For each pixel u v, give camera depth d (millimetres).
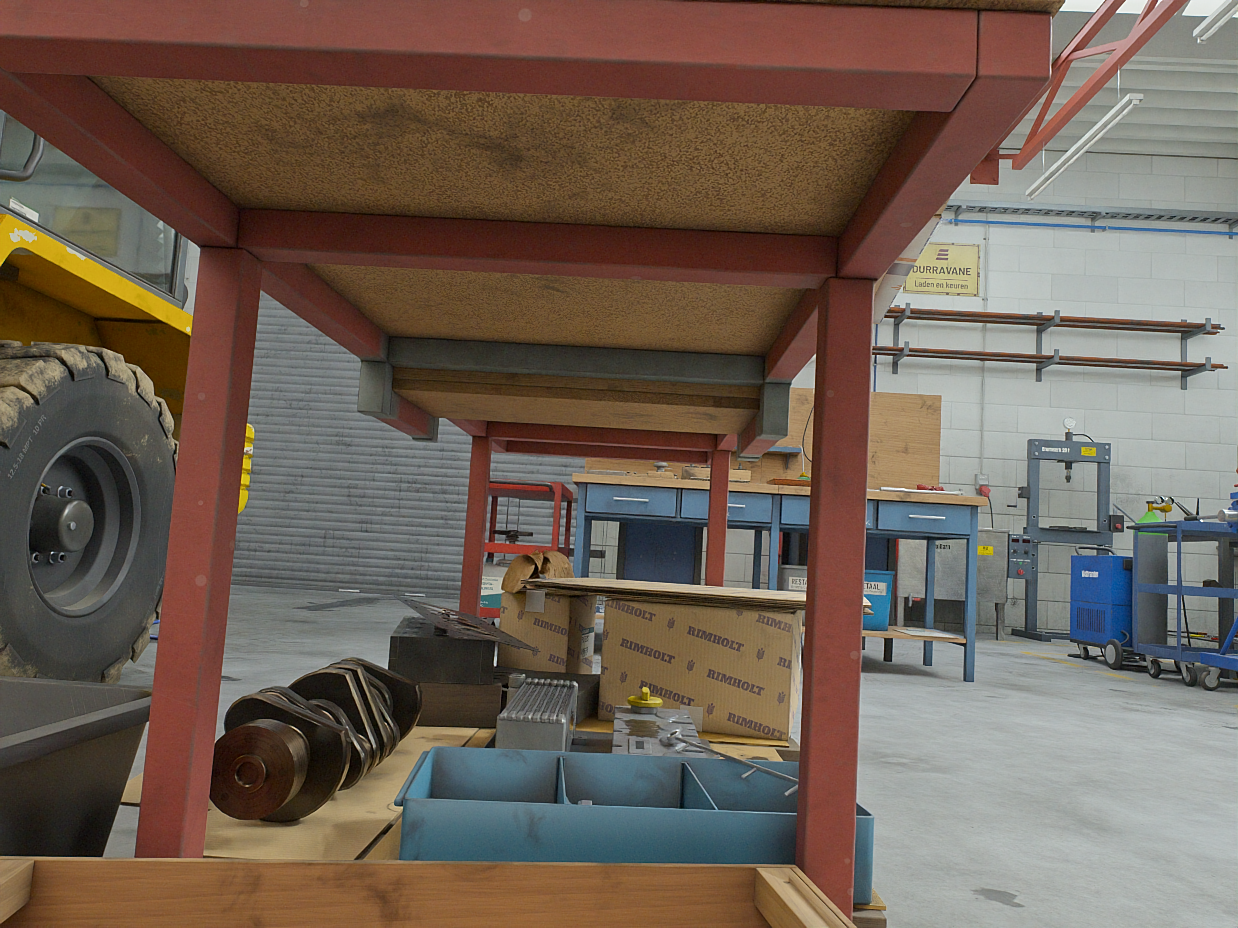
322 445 8175
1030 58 538
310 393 8235
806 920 722
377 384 1506
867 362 913
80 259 2239
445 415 1825
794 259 929
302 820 1100
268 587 8079
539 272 971
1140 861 1624
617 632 1884
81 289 2541
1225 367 7777
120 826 1474
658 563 5009
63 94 666
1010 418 8054
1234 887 1513
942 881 1454
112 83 703
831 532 898
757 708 1798
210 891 768
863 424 907
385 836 1060
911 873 1483
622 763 1161
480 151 783
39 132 696
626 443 2452
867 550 4978
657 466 4476
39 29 561
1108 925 1310
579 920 813
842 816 871
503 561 4502
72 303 2705
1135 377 8053
